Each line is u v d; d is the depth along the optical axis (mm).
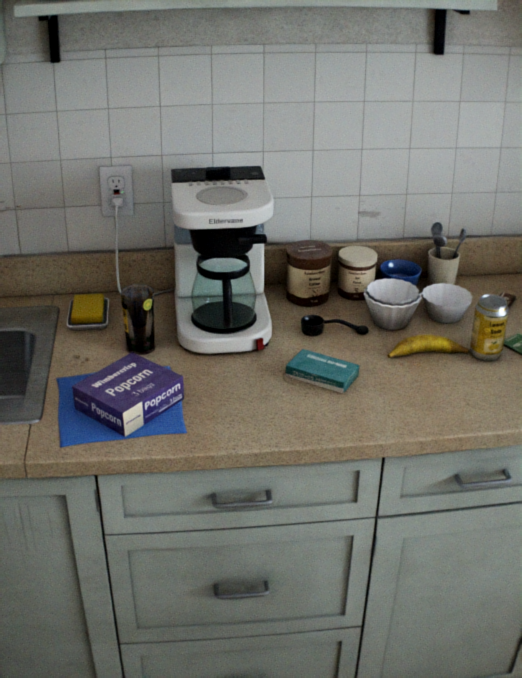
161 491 1531
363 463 1537
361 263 1894
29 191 1881
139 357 1636
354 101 1859
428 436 1499
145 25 1747
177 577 1632
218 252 1661
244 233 1640
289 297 1930
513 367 1691
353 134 1893
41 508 1524
